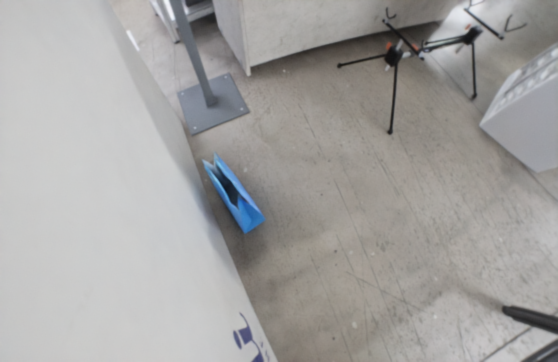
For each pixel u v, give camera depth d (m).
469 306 0.756
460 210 0.889
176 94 1.104
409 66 1.173
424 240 0.852
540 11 1.385
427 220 0.879
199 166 0.968
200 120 1.035
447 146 0.996
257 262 0.837
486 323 0.731
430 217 0.883
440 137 1.013
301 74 1.136
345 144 0.997
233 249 0.854
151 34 1.292
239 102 1.065
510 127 0.916
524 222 0.863
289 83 1.115
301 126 1.029
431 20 1.238
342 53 1.195
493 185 0.926
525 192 0.912
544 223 0.860
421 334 0.732
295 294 0.798
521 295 0.762
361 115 1.050
